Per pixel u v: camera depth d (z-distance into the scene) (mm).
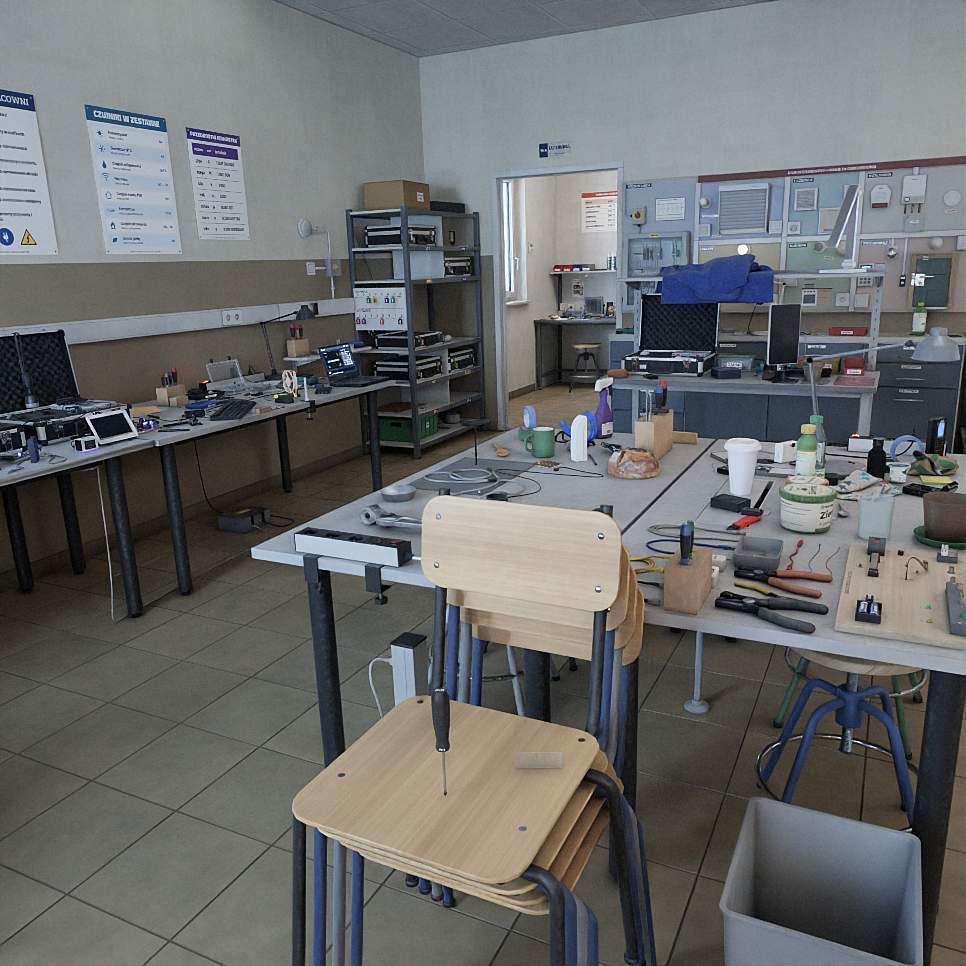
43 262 3850
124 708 2730
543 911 1222
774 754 2147
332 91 5626
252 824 2137
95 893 1916
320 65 5491
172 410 4061
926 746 1510
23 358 3546
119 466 3291
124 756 2458
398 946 1739
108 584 3832
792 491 1991
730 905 1311
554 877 1109
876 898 1454
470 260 6671
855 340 5324
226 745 2498
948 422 5214
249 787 2291
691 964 1672
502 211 6622
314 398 4294
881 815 2095
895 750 1802
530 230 8761
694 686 2753
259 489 5304
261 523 4610
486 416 7072
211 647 3154
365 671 2928
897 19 5104
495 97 6350
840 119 5370
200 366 4774
